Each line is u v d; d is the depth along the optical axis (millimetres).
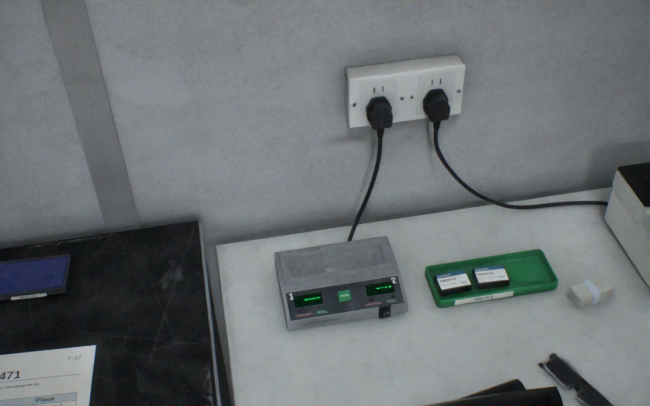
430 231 1344
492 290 1239
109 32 1080
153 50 1109
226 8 1087
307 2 1102
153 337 1122
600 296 1212
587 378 1120
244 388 1127
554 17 1189
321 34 1139
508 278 1237
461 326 1195
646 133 1376
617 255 1290
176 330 1130
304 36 1136
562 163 1388
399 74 1164
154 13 1073
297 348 1175
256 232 1369
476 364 1144
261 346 1180
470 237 1330
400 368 1143
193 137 1217
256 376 1141
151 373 1077
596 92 1297
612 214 1309
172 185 1270
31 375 1078
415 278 1268
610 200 1309
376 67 1179
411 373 1136
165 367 1084
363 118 1204
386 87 1174
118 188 1252
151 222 1313
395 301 1202
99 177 1231
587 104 1310
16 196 1231
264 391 1122
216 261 1397
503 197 1417
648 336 1170
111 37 1085
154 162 1235
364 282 1215
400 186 1357
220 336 1530
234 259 1311
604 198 1389
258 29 1116
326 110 1227
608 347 1158
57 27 1059
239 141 1237
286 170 1291
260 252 1321
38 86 1114
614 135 1366
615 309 1209
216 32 1108
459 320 1203
